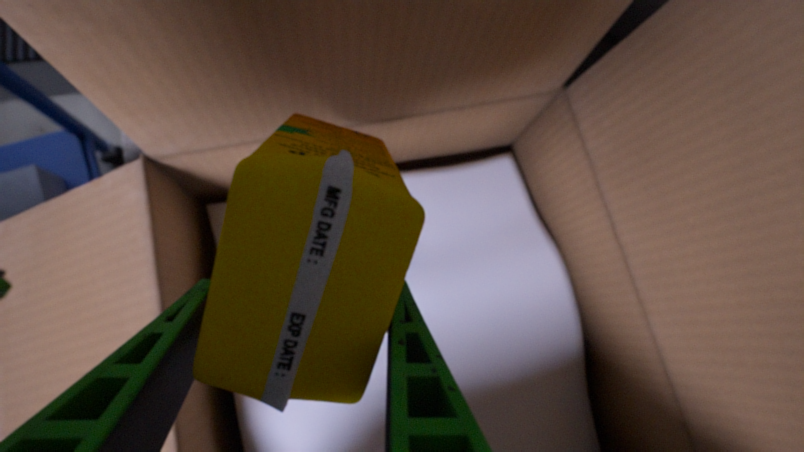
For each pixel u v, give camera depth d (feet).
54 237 0.928
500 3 0.696
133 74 0.649
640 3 0.985
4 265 0.977
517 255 1.162
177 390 0.318
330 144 0.440
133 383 0.278
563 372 1.120
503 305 1.120
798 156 0.632
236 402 0.964
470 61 0.835
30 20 0.525
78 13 0.530
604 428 1.180
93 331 0.854
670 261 0.848
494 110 1.076
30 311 0.929
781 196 0.659
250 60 0.682
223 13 0.582
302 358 0.321
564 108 1.056
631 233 0.925
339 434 1.019
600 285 1.059
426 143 1.183
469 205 1.205
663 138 0.821
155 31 0.583
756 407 0.746
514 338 1.101
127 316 0.825
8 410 0.915
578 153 1.038
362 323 0.318
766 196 0.678
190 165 0.962
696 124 0.760
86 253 0.887
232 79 0.715
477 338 1.089
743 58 0.678
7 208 3.017
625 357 1.023
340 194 0.279
